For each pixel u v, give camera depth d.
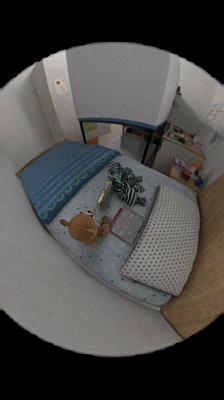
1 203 0.214
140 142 1.208
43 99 0.610
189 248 0.280
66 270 0.268
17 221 0.256
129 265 0.303
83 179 0.547
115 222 0.421
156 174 0.643
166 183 0.593
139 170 0.658
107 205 0.495
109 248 0.378
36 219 0.456
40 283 0.126
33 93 0.466
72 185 0.506
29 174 0.669
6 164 0.566
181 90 0.674
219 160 0.393
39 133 1.072
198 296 0.131
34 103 0.619
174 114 1.201
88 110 0.648
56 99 0.639
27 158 1.136
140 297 0.250
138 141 1.178
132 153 1.379
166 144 0.820
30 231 0.297
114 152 0.730
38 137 1.103
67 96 0.713
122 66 0.199
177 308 0.158
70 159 0.695
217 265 0.155
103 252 0.368
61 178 0.576
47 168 0.692
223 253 0.159
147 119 0.504
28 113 0.665
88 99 0.535
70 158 0.704
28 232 0.277
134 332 0.081
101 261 0.346
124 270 0.296
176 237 0.323
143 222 0.433
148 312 0.204
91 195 0.532
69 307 0.112
